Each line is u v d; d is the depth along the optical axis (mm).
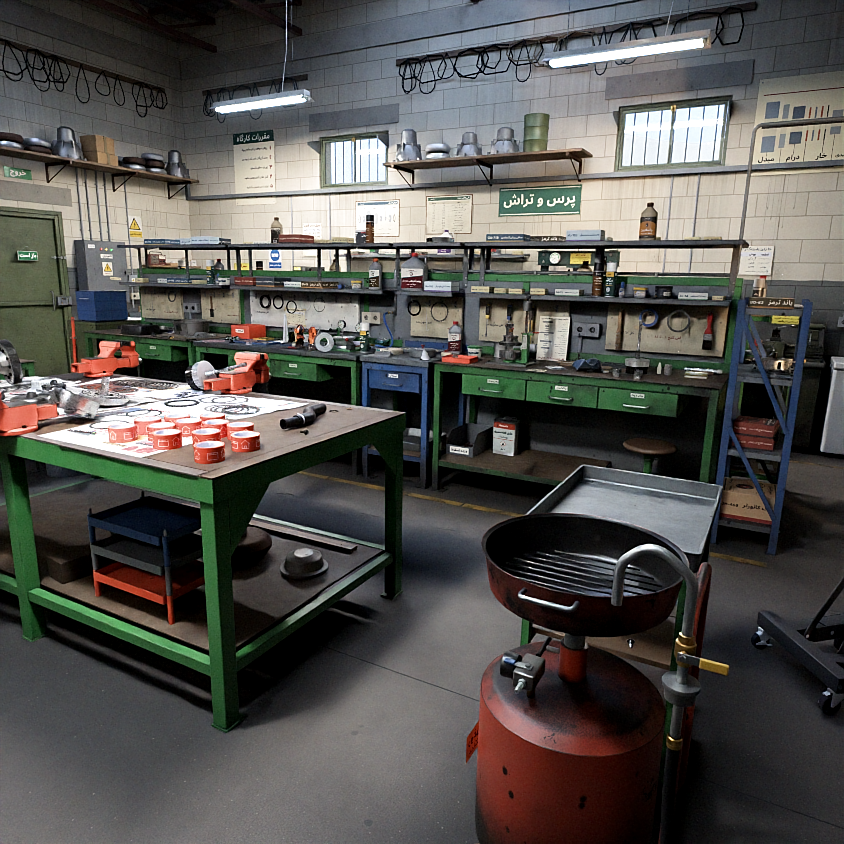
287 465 2166
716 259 6100
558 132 6569
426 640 2617
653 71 6052
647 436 4302
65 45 7395
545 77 6530
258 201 8545
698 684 1117
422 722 2136
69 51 7442
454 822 1748
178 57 8717
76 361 6260
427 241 4644
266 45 8019
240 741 2035
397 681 2350
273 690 2286
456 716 2169
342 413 2780
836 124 5469
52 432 2367
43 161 7240
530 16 6470
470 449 4453
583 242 4062
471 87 6910
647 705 1364
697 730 2123
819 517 4069
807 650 2326
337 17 7508
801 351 3250
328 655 2502
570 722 1304
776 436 3639
